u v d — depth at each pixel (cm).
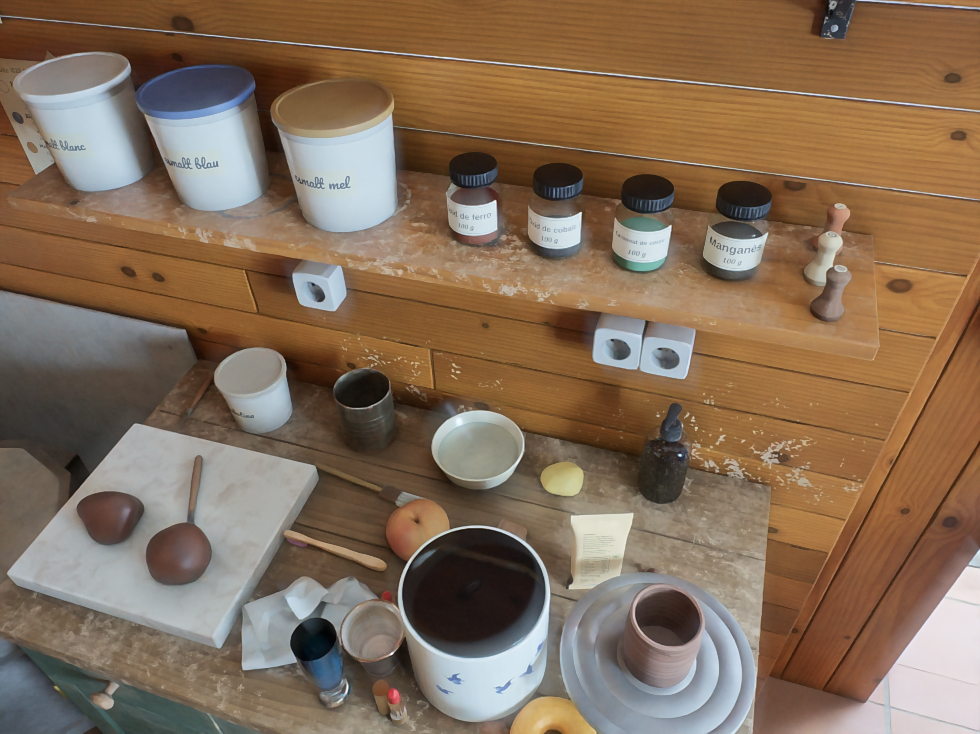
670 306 77.8
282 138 84.0
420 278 85.4
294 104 85.1
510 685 87.3
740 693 83.5
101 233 129.0
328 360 132.4
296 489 115.9
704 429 114.8
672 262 83.3
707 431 114.9
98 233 129.2
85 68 94.9
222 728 106.6
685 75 80.9
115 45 101.9
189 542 102.2
